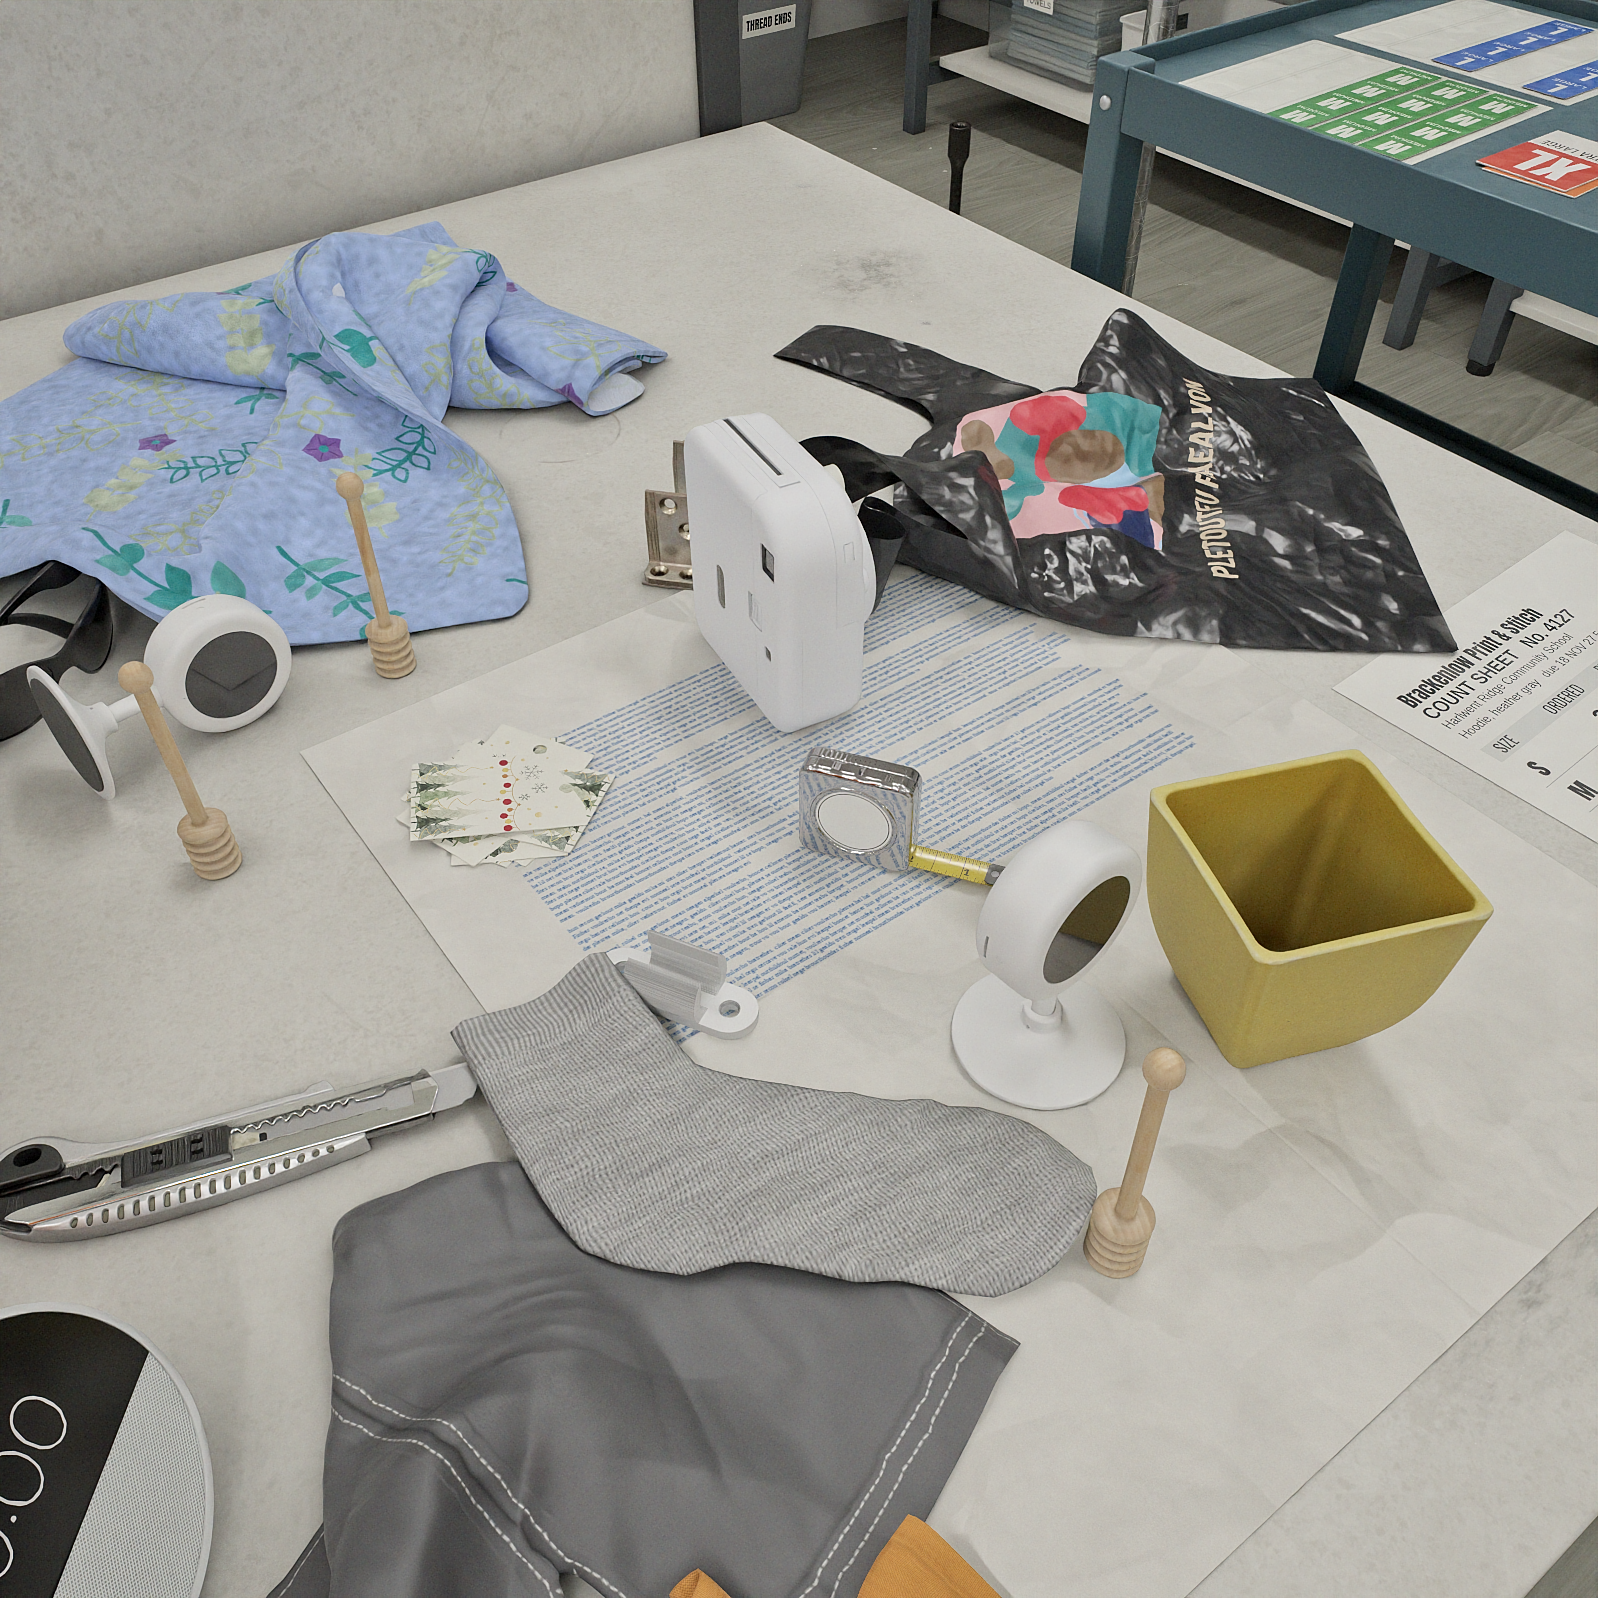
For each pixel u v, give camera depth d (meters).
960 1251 0.469
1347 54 1.010
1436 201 0.822
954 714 0.678
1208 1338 0.456
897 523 0.701
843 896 0.595
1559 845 0.614
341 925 0.586
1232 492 0.812
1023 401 0.820
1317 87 0.961
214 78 1.001
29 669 0.611
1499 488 0.820
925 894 0.595
